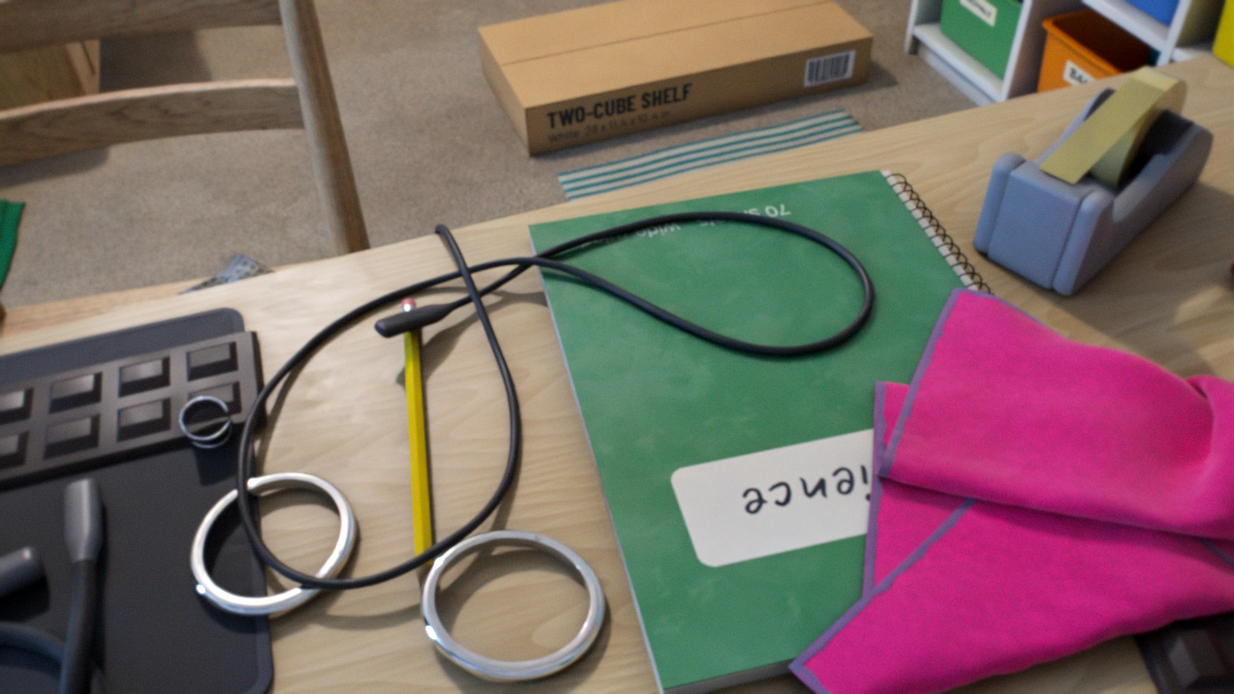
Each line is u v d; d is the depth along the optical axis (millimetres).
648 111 1961
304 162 1937
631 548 388
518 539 396
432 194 1853
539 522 410
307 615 381
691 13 2116
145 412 444
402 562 398
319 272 526
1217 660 352
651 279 501
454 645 360
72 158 1966
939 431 422
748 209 540
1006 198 495
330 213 937
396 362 477
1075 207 469
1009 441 416
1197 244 530
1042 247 493
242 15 846
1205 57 672
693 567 382
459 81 2143
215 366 465
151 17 840
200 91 872
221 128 898
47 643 363
